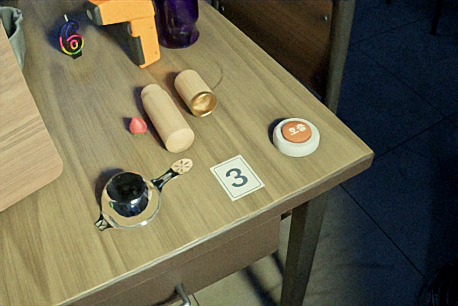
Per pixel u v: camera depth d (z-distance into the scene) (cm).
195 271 53.8
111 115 63.5
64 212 51.9
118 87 67.9
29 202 53.2
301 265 78.7
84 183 54.9
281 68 68.7
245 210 50.8
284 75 67.4
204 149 57.7
